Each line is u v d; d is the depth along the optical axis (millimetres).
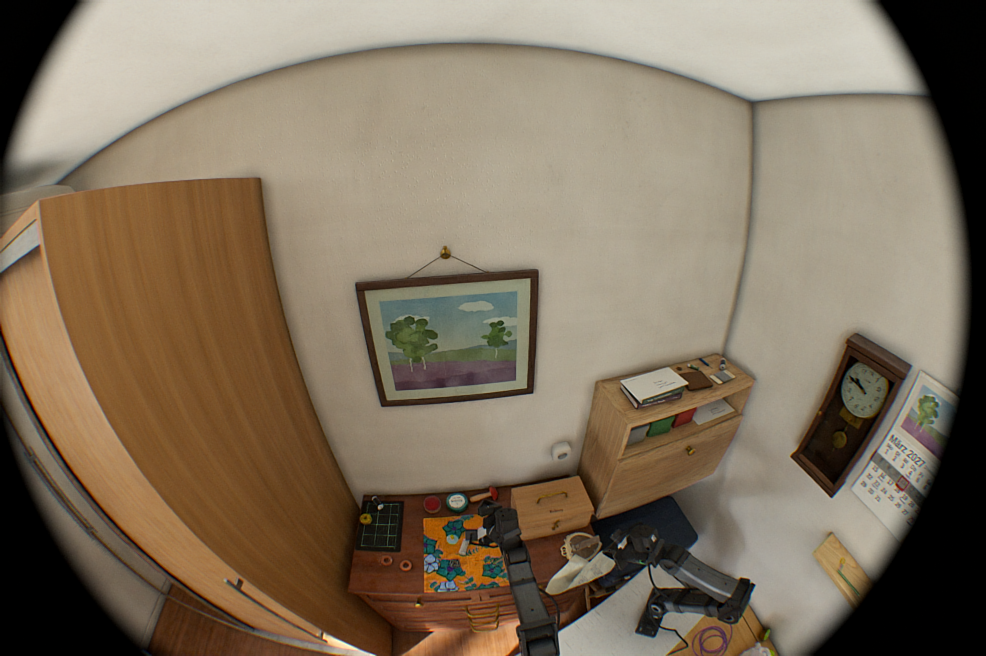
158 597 570
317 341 852
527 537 890
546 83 696
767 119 699
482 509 774
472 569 792
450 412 986
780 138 669
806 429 612
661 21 434
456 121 709
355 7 411
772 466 729
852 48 183
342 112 663
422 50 634
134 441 235
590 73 694
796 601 338
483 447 1059
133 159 561
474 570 788
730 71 570
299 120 651
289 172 691
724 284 970
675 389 851
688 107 743
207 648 472
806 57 321
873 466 300
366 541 876
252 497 487
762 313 871
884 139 274
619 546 655
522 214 806
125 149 539
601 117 739
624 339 978
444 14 489
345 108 660
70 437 240
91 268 200
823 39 226
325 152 690
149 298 319
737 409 921
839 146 443
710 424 893
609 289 909
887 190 310
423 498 1094
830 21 167
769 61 425
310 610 494
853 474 368
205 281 473
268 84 599
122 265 261
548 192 794
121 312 257
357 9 420
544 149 755
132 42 202
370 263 799
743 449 902
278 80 601
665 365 1048
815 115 496
